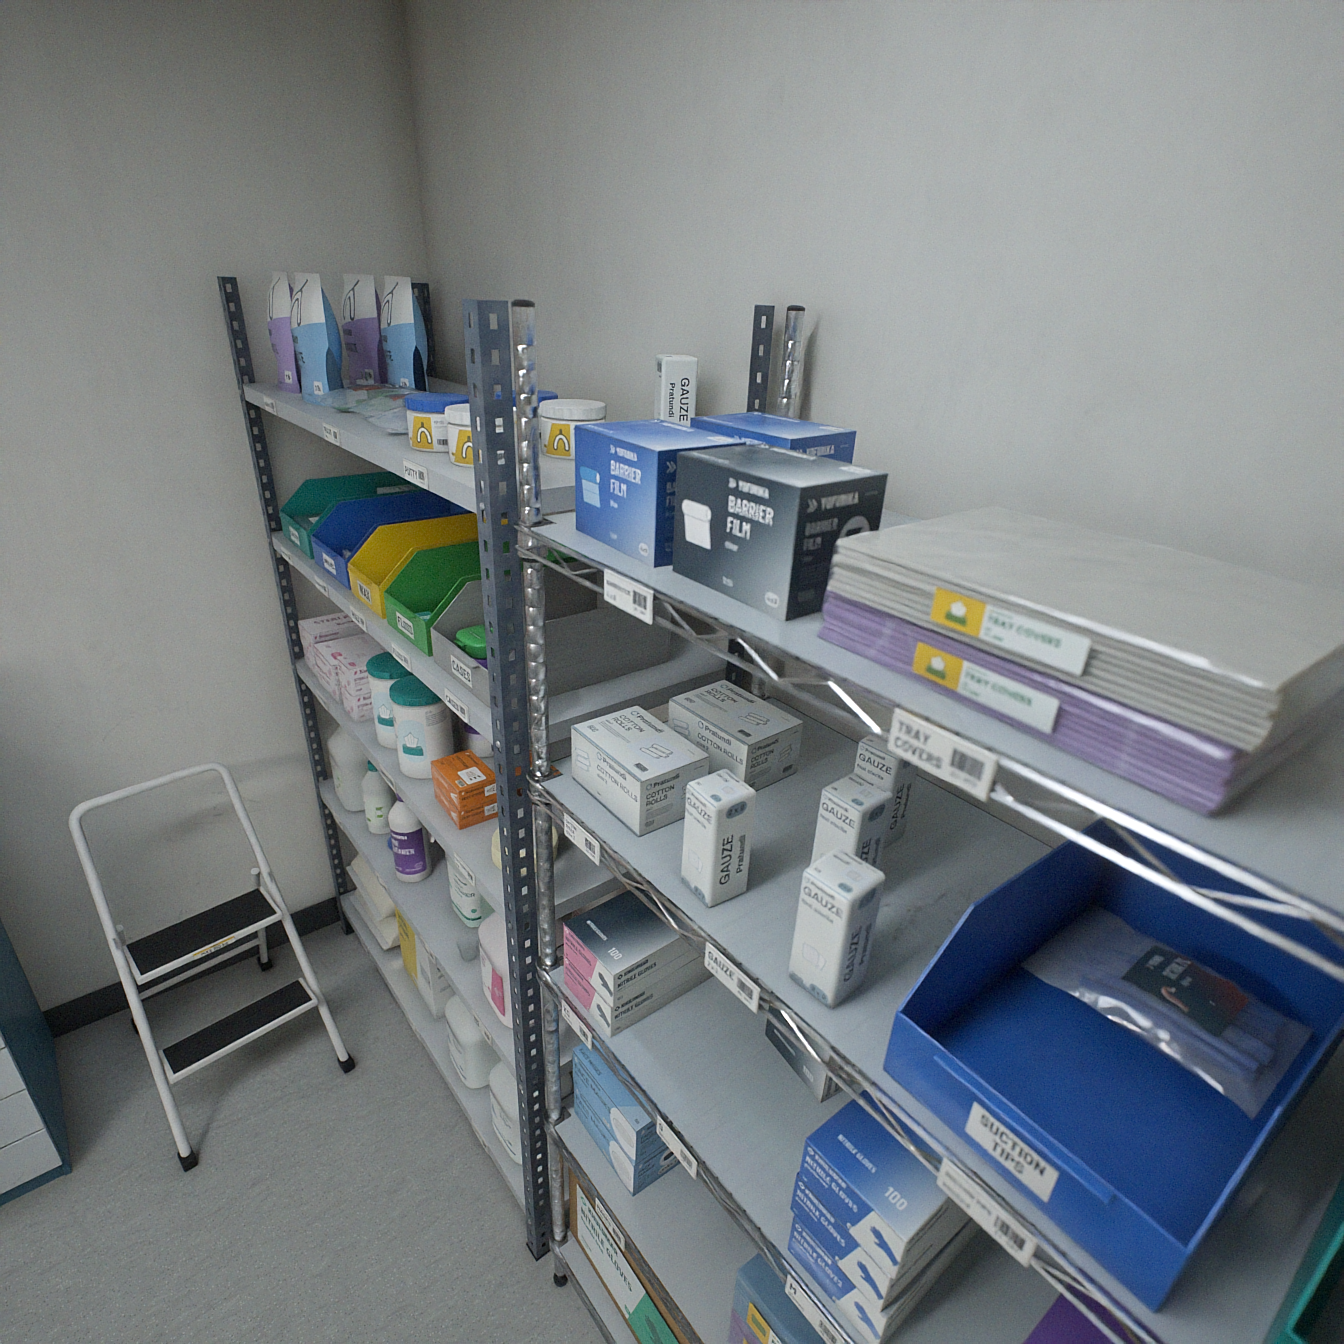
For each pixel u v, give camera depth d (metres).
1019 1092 0.693
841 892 0.716
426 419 1.187
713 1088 1.087
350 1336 1.586
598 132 1.387
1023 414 0.935
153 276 1.695
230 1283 1.661
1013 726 0.548
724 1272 1.227
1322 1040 0.749
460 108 1.708
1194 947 0.823
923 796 1.100
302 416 1.511
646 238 1.360
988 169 0.896
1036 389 0.916
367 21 1.757
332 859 2.407
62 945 2.094
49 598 1.795
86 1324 1.589
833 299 1.099
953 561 0.590
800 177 1.091
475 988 1.672
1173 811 0.463
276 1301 1.635
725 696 1.163
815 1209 0.844
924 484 1.061
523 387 0.879
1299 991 0.754
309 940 2.514
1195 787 0.461
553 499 1.042
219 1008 2.273
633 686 1.301
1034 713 0.525
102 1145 1.911
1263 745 0.462
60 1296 1.630
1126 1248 0.552
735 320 1.249
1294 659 0.448
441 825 1.519
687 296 1.318
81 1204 1.790
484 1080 1.930
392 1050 2.170
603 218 1.434
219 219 1.728
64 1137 1.887
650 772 0.977
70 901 2.065
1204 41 0.722
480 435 0.958
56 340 1.638
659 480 0.782
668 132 1.259
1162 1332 0.539
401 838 1.890
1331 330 0.704
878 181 1.003
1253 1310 0.552
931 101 0.926
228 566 1.997
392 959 2.289
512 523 1.014
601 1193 1.326
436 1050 2.027
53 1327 1.583
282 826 2.351
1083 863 0.828
